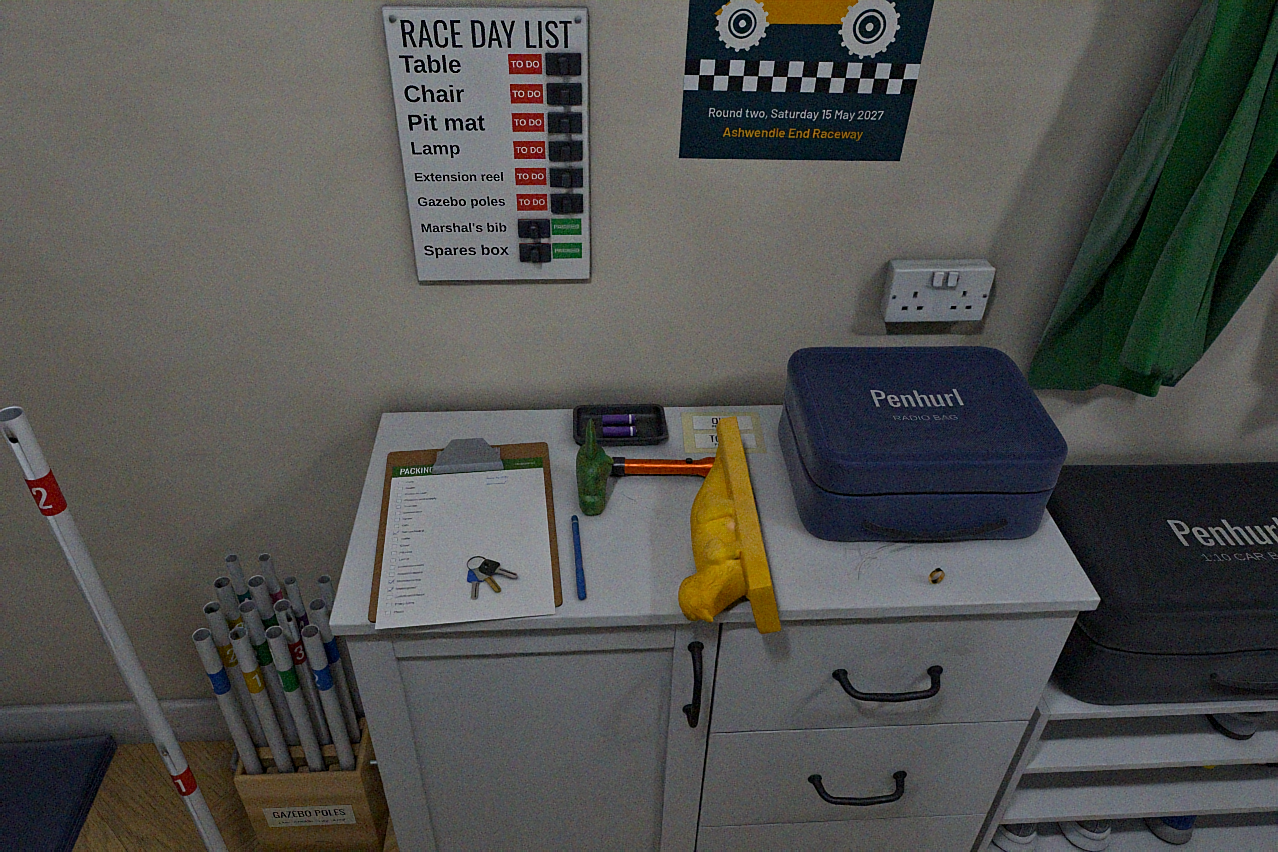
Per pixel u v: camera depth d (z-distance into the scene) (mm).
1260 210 1250
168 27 1106
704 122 1213
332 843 1697
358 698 1649
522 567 1183
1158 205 1201
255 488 1537
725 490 1207
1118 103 1232
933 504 1199
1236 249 1304
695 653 1180
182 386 1409
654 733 1313
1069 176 1290
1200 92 1114
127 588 1657
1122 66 1202
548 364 1425
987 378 1309
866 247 1338
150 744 1905
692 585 1107
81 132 1173
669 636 1178
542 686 1235
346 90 1162
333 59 1139
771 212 1296
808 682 1251
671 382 1459
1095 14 1161
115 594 1665
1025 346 1459
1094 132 1254
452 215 1257
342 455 1507
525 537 1226
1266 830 1758
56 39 1106
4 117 1157
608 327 1392
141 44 1115
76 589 1651
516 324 1379
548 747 1318
